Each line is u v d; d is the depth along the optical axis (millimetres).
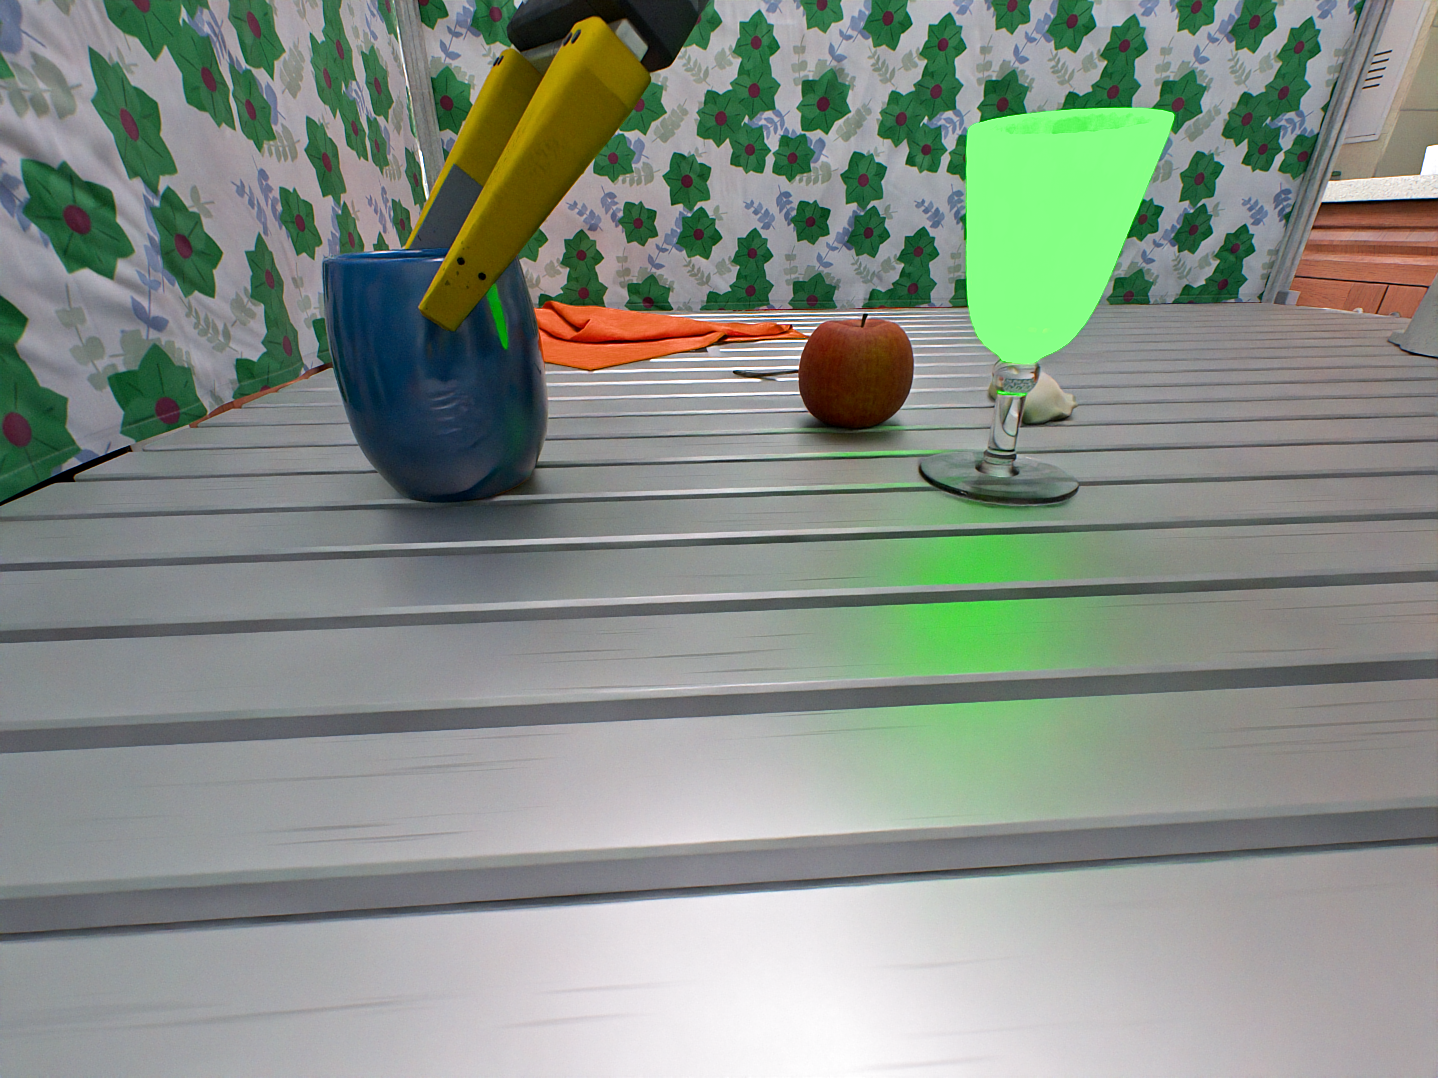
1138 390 444
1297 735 144
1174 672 167
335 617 194
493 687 161
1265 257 908
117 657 174
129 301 346
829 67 778
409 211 741
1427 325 554
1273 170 863
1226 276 920
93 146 326
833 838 121
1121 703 154
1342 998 95
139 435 353
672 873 121
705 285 877
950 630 182
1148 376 484
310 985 98
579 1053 89
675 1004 95
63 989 98
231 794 131
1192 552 224
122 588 207
